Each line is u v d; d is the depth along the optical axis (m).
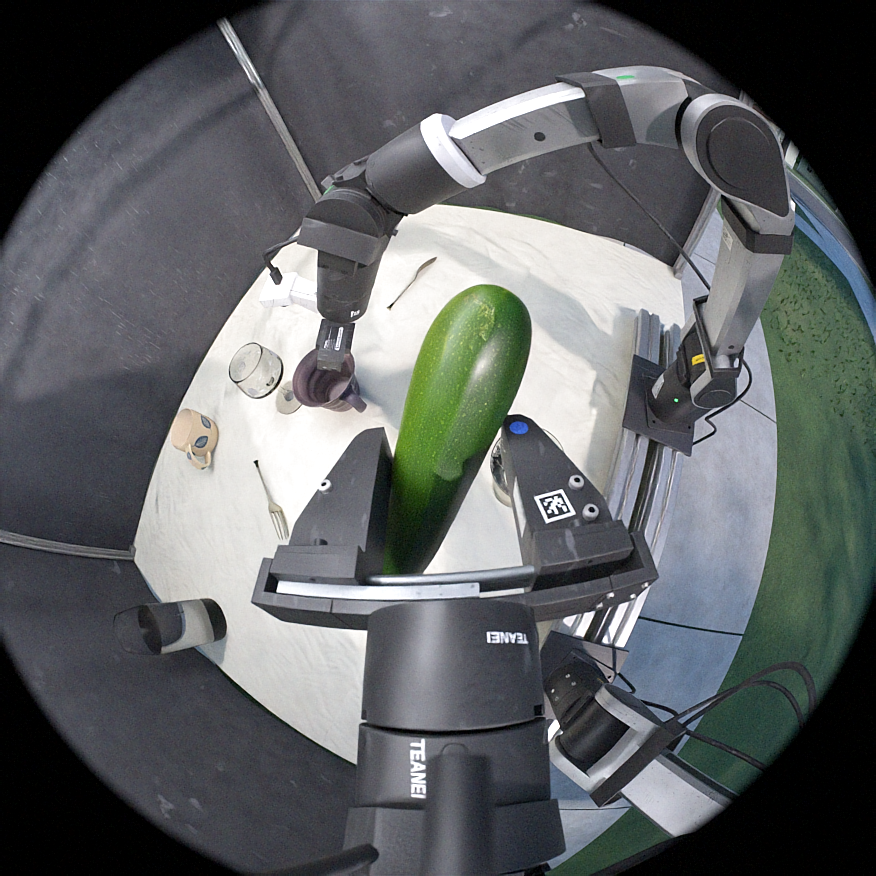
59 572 0.252
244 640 0.421
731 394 0.221
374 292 0.574
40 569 0.201
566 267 0.517
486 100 0.320
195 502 0.520
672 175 0.288
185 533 0.505
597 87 0.052
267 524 0.475
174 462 0.563
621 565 0.100
